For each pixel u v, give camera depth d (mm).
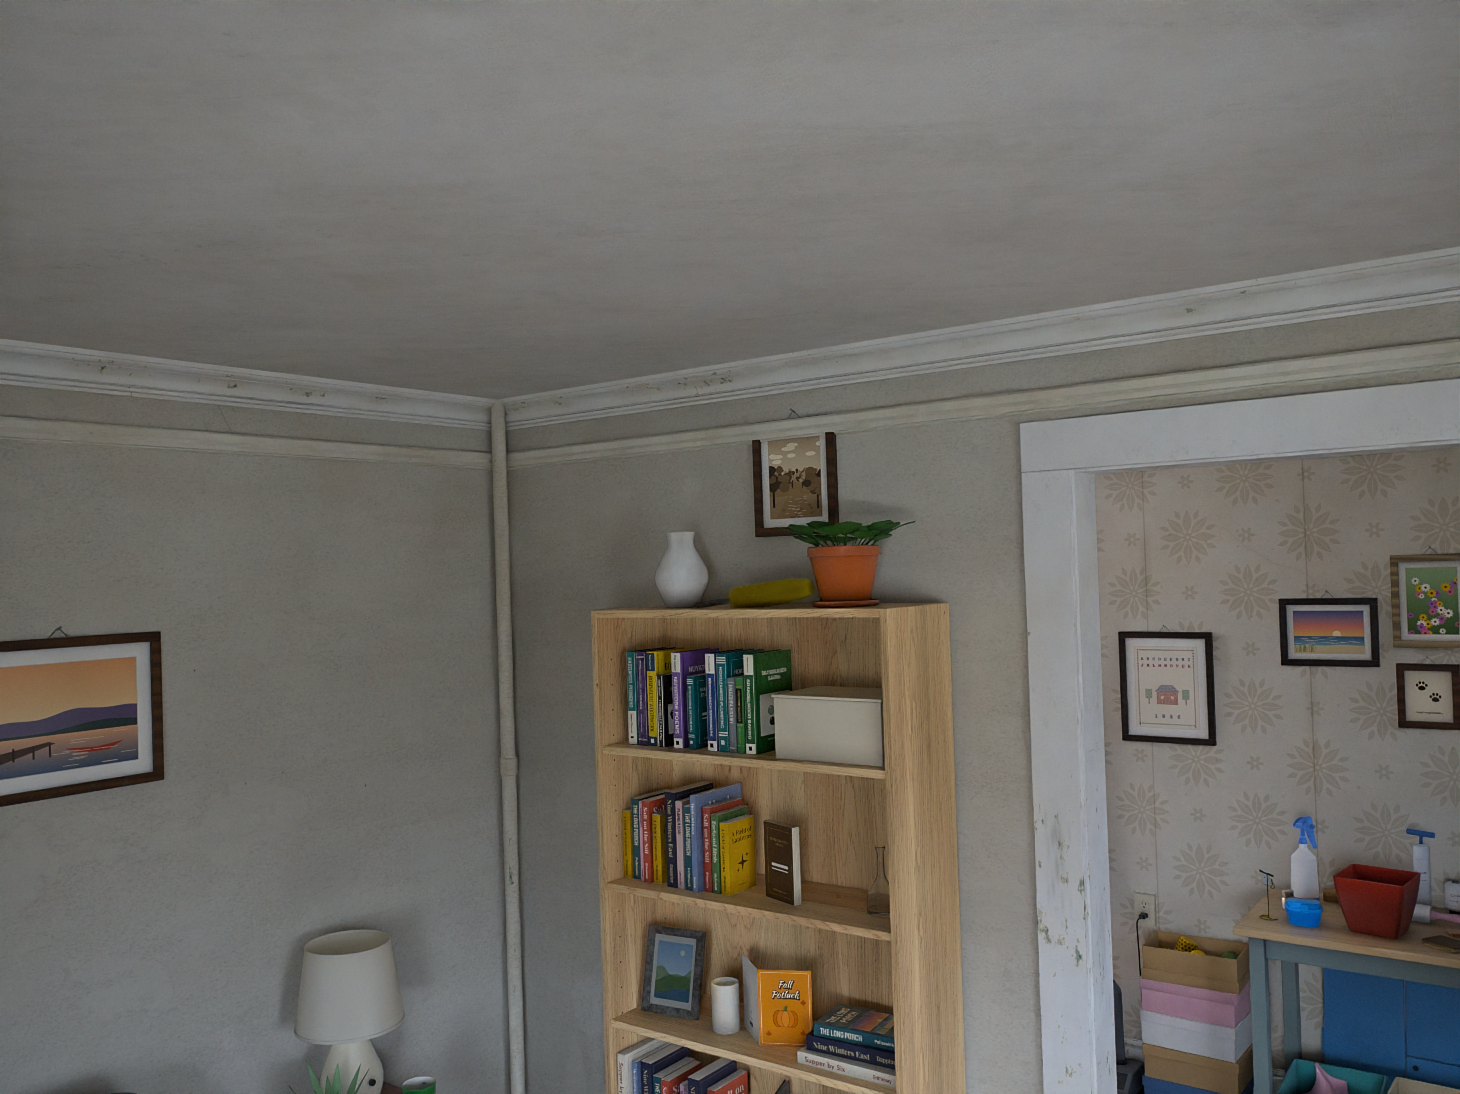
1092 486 2680
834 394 2958
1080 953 2578
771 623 3030
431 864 3410
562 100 1323
